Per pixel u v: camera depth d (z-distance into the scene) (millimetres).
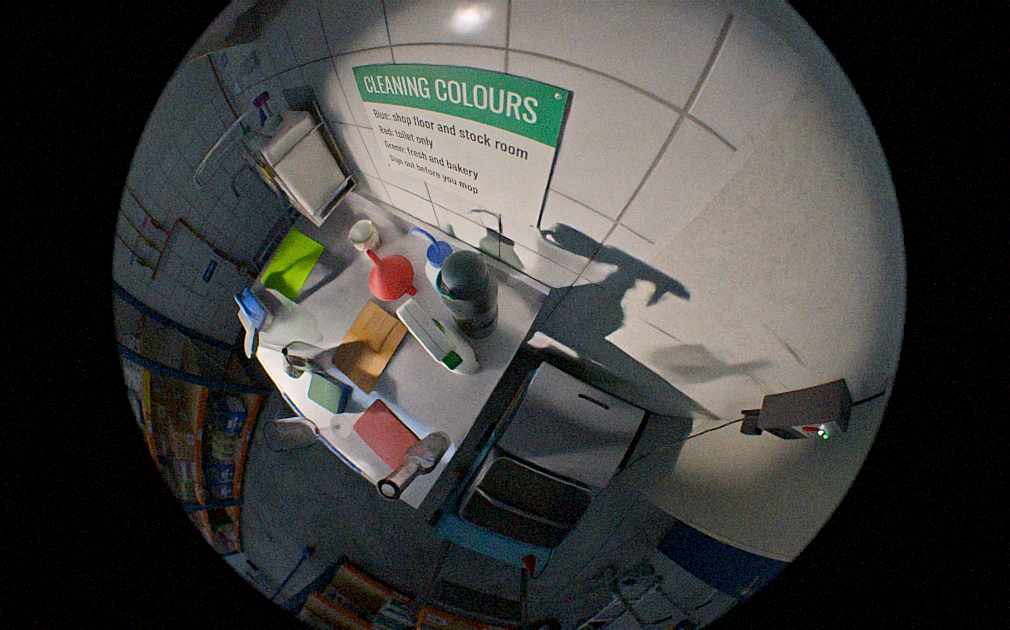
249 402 934
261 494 710
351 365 457
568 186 256
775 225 130
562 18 102
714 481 469
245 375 1002
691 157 148
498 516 640
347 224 595
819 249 98
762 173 110
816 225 90
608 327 511
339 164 489
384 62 190
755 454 378
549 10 99
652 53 97
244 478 712
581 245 333
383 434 405
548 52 135
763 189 119
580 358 855
